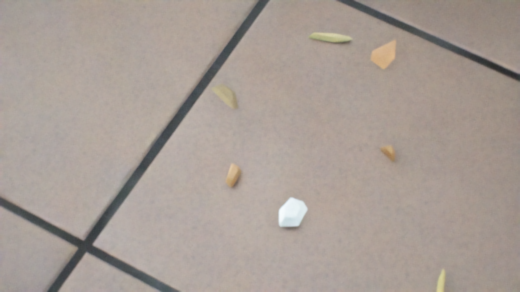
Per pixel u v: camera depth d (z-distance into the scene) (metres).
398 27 0.718
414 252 0.644
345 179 0.666
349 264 0.640
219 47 0.708
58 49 0.707
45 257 0.640
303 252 0.643
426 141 0.678
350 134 0.680
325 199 0.659
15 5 0.723
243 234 0.648
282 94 0.693
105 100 0.689
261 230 0.649
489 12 0.723
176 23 0.717
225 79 0.698
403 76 0.700
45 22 0.717
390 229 0.650
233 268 0.638
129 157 0.671
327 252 0.643
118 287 0.632
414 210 0.656
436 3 0.726
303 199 0.659
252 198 0.659
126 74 0.698
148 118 0.684
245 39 0.712
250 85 0.696
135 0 0.725
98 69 0.700
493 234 0.649
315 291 0.632
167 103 0.689
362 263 0.640
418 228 0.651
